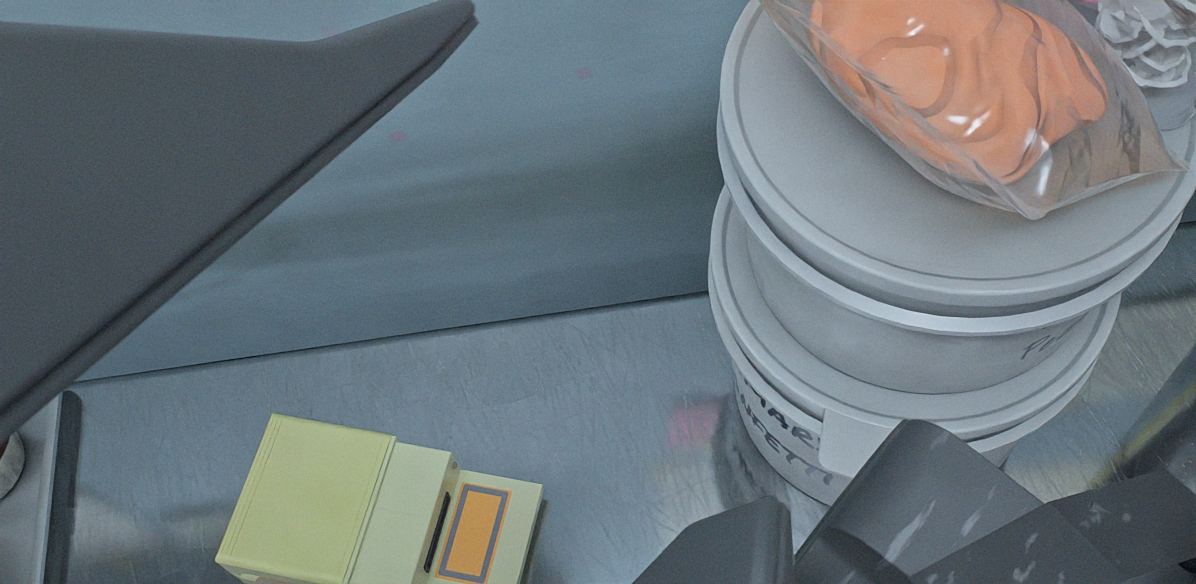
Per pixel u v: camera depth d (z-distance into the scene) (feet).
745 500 2.022
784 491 2.026
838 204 1.350
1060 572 0.847
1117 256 1.283
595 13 2.001
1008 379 1.589
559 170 2.374
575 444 2.097
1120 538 0.869
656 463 2.068
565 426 2.116
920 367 1.507
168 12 1.879
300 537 1.886
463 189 2.389
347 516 1.898
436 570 1.943
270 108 0.238
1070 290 1.289
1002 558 0.864
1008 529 0.882
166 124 0.209
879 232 1.327
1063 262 1.291
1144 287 2.176
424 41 0.310
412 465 1.951
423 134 2.222
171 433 2.165
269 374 2.213
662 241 2.653
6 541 2.075
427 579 1.932
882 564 0.886
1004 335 1.411
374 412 2.158
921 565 0.871
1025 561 0.859
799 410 1.682
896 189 1.355
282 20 1.925
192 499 2.096
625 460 2.075
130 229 0.191
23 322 0.166
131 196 0.194
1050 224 1.317
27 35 0.188
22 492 2.121
